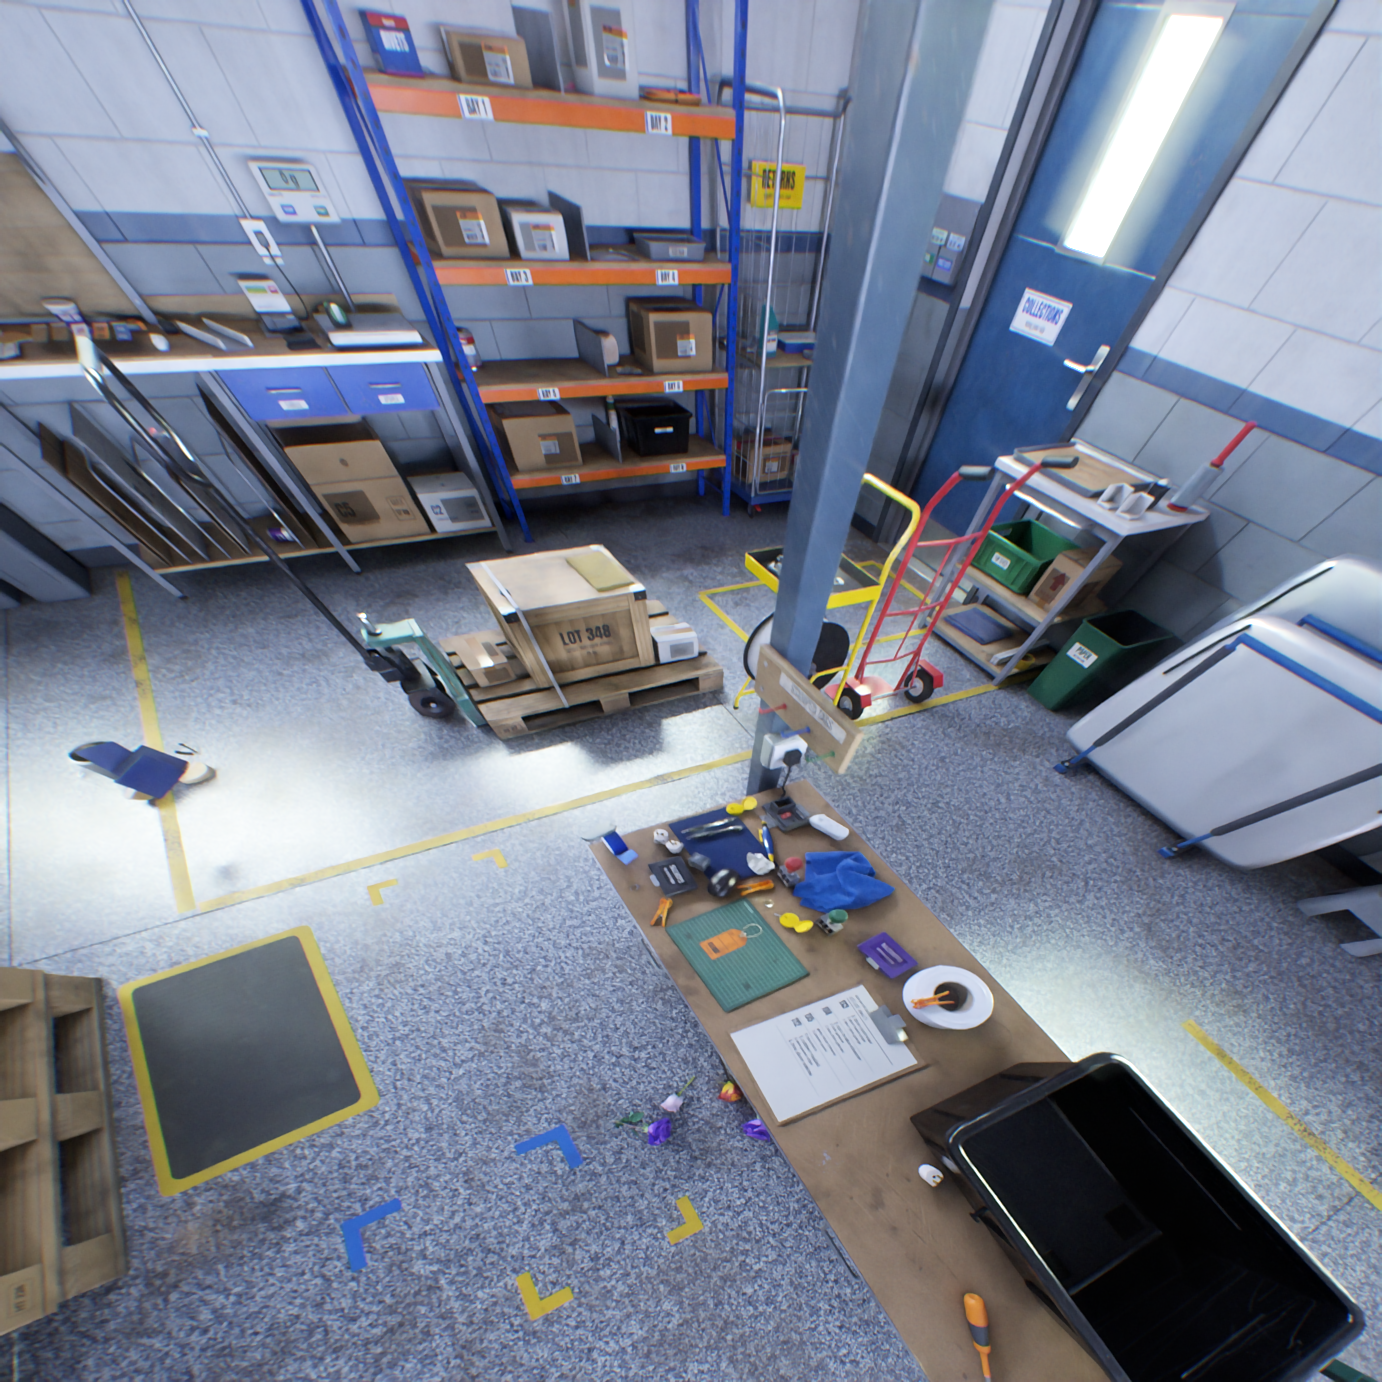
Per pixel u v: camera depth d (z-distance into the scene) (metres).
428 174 1.831
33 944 1.522
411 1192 1.279
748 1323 1.198
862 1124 0.778
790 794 1.106
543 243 1.900
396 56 1.472
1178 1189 0.662
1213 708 1.715
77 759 1.763
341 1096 1.373
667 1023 1.542
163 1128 1.306
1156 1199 0.708
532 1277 1.212
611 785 2.000
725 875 0.940
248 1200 1.247
